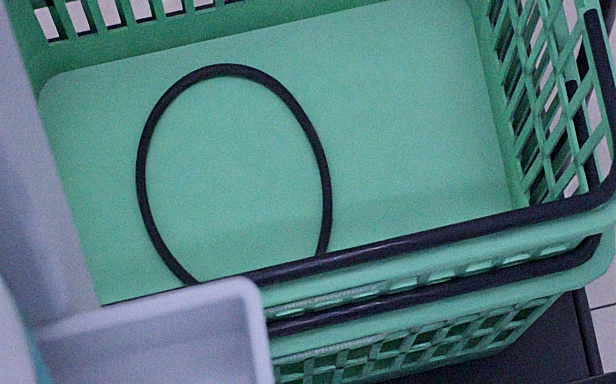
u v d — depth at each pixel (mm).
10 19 1169
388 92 1238
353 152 1223
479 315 1109
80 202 1211
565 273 1046
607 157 1457
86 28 1501
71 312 418
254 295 414
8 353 304
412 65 1245
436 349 1262
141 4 1509
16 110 351
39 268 384
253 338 410
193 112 1234
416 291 1031
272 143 1225
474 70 1244
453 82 1241
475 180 1215
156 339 428
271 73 1244
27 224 363
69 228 443
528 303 1113
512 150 1190
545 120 1141
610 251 1050
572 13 1503
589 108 1472
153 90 1240
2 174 339
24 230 364
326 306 1028
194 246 1199
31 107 386
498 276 1034
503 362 1261
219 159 1221
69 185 1216
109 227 1205
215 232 1203
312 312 1028
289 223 1205
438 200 1210
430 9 1261
